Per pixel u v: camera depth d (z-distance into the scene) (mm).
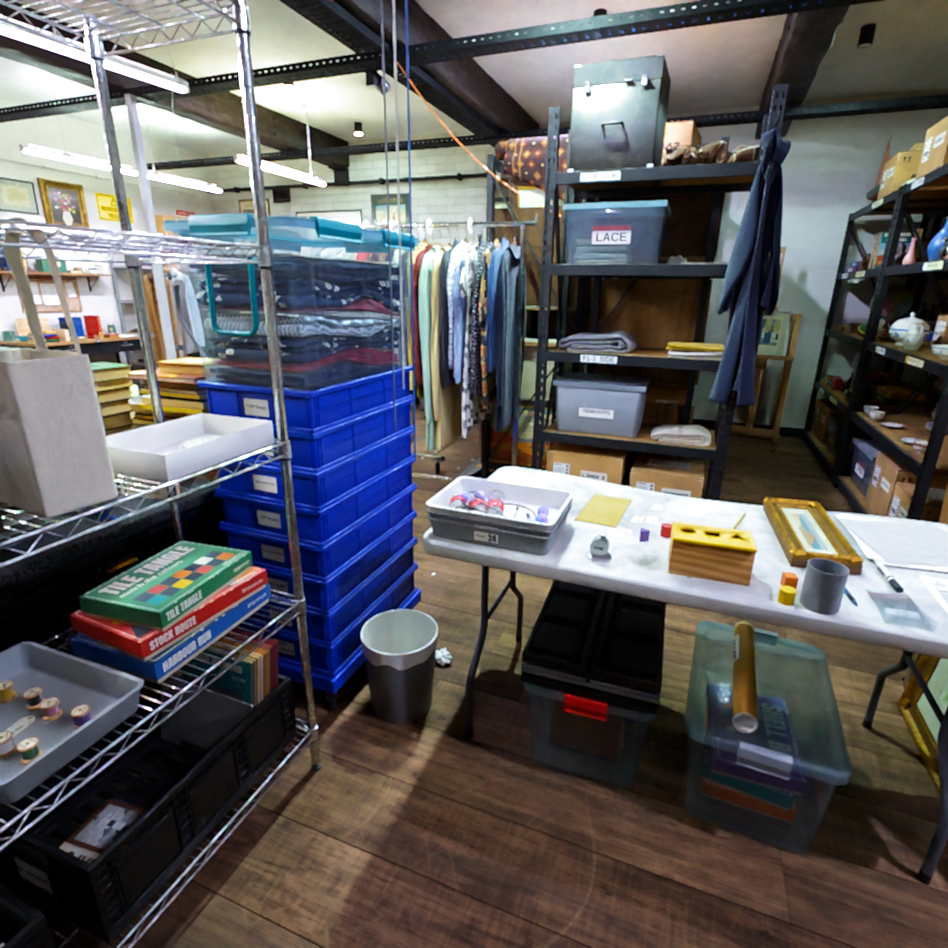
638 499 1878
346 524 1806
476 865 1419
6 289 5410
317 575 1739
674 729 1870
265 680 1486
